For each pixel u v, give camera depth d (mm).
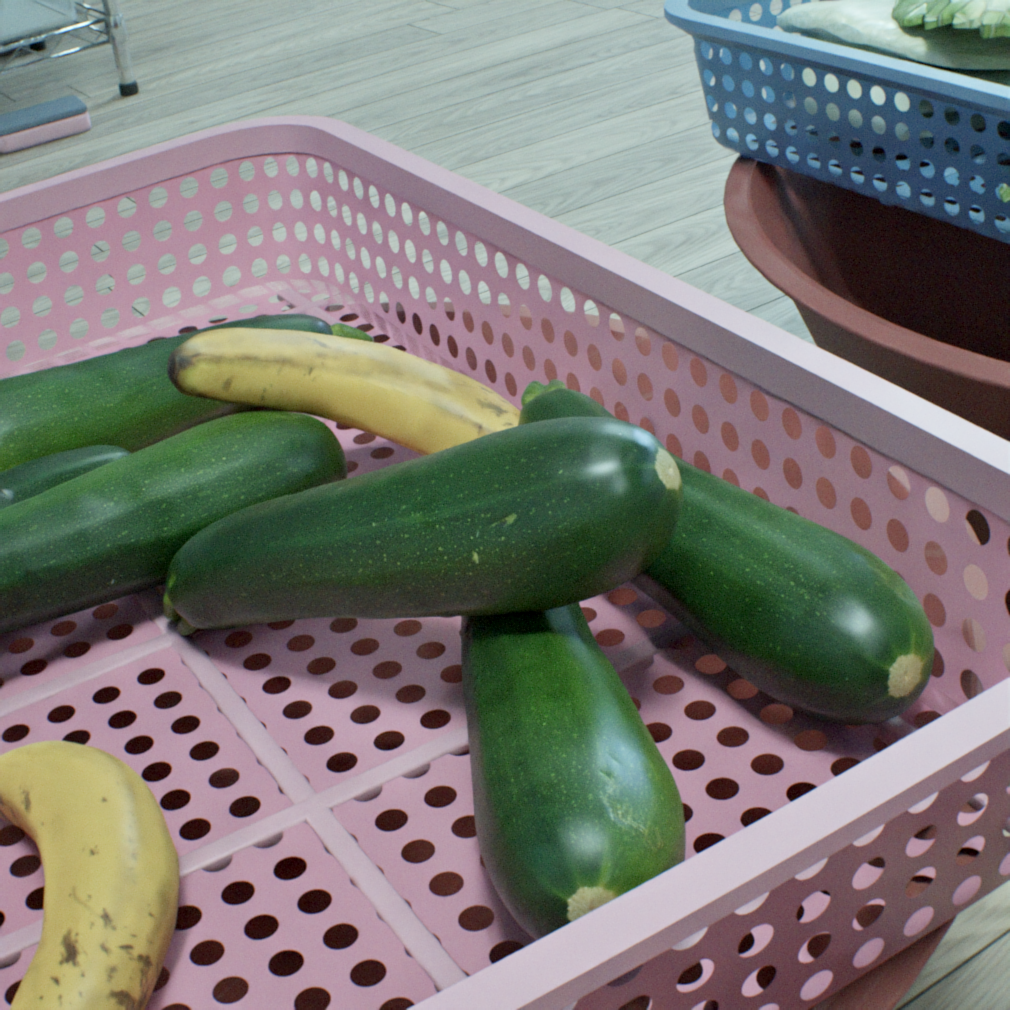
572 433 432
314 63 1942
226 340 563
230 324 668
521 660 435
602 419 437
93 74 2050
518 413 592
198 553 508
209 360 554
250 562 488
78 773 434
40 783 437
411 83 1811
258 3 2277
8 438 601
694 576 471
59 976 375
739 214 819
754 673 456
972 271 1020
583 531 423
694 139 1531
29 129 1788
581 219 1384
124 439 631
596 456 424
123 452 598
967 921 655
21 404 609
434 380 590
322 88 1840
